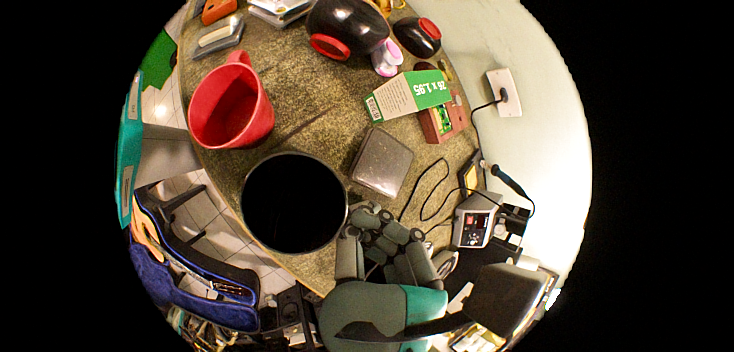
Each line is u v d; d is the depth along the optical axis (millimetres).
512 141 266
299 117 205
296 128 206
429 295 58
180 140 258
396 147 242
